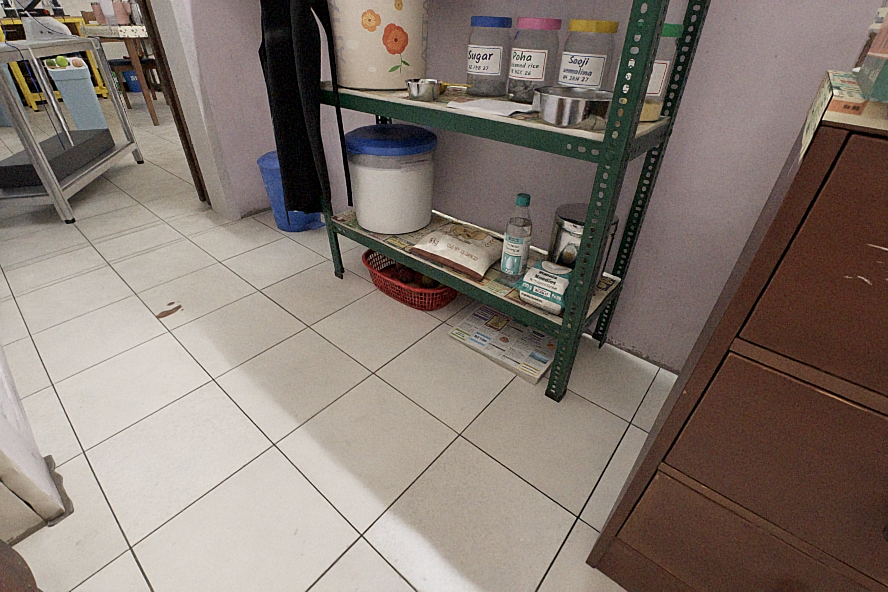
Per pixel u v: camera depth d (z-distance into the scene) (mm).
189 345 1149
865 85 287
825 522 396
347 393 1021
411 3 915
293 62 1016
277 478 825
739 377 394
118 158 2248
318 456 871
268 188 1659
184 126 1761
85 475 809
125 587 649
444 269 1082
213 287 1396
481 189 1267
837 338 326
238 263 1536
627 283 1087
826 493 384
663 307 1050
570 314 932
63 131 2234
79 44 1966
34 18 1848
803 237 313
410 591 666
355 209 1277
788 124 732
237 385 1030
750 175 806
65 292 1346
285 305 1322
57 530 717
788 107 722
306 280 1450
